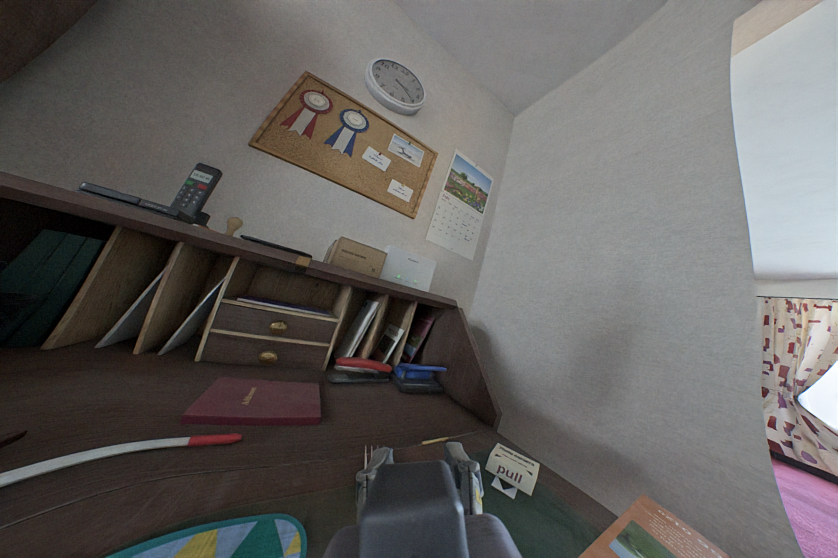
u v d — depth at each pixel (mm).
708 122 421
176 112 409
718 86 427
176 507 113
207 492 126
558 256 695
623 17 642
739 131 875
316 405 278
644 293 461
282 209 560
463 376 447
